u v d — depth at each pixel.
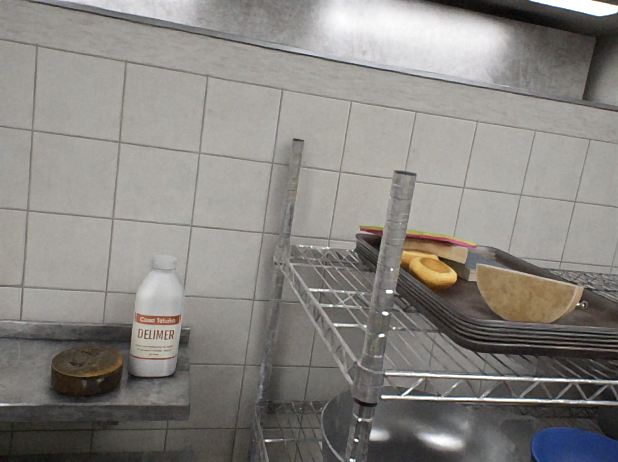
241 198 1.130
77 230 1.065
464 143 1.228
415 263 0.850
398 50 2.966
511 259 1.109
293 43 2.824
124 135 1.051
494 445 0.986
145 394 0.935
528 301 0.722
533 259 1.334
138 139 1.058
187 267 1.132
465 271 0.941
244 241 1.150
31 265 1.058
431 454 1.049
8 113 0.997
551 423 1.312
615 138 1.320
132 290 1.114
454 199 1.250
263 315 1.194
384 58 2.956
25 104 1.000
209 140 1.091
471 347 0.687
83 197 1.056
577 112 1.281
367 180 1.190
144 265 1.110
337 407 1.014
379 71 1.147
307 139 1.139
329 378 1.265
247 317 1.186
